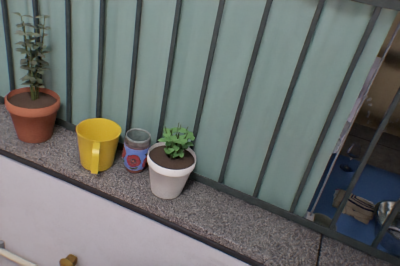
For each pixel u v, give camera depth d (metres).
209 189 1.202
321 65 0.953
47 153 1.217
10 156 1.237
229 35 1.003
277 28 0.952
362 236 1.481
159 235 1.149
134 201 1.117
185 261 1.153
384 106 3.874
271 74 0.998
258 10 0.943
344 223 1.523
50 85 1.325
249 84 1.043
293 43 0.954
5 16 1.231
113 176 1.176
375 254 1.079
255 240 1.057
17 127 1.211
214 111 1.120
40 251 1.418
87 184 1.163
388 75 3.741
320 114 0.996
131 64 1.129
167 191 1.104
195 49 1.053
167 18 1.048
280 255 1.030
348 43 0.902
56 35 1.216
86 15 1.154
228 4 0.965
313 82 0.976
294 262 1.019
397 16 3.516
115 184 1.147
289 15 0.921
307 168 1.052
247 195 1.161
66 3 1.124
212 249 1.089
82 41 1.195
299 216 1.124
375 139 0.949
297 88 0.989
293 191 1.124
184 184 1.127
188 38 1.052
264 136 1.095
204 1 0.988
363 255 1.089
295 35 0.944
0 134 1.259
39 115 1.174
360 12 0.868
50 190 1.253
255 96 1.053
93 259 1.321
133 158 1.156
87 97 1.292
